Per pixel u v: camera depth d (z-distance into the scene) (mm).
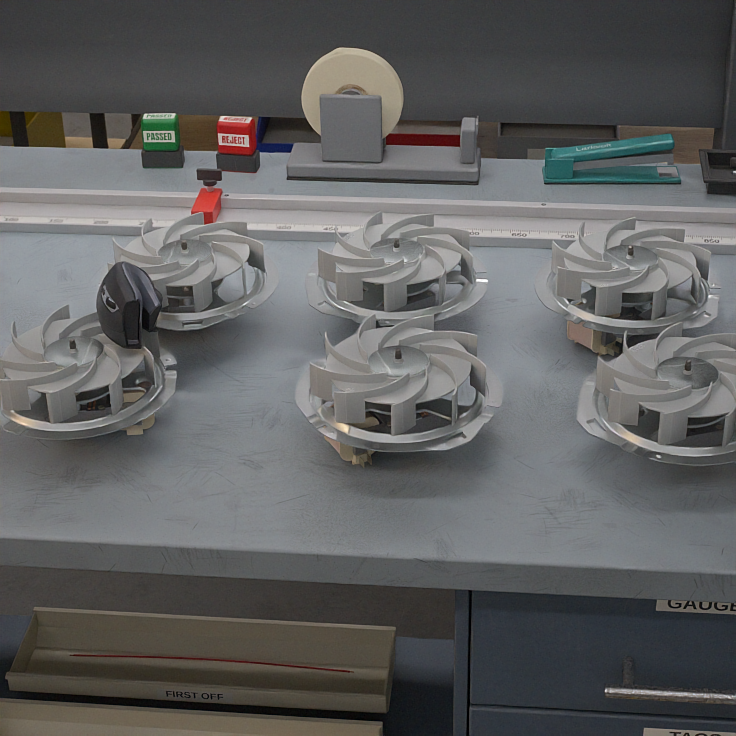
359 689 2138
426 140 2814
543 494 1332
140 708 2049
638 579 1255
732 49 2001
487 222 1726
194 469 1371
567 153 1821
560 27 2033
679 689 1312
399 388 1333
